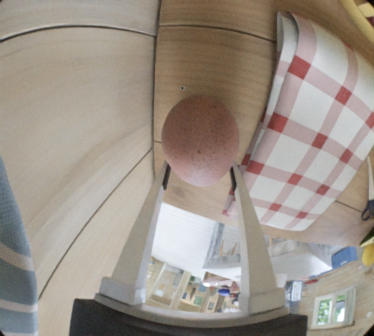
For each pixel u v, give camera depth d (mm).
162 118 139
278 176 123
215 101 81
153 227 84
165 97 123
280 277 305
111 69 69
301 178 114
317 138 85
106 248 123
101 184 100
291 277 342
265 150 113
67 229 69
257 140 113
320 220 141
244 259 62
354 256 866
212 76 98
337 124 68
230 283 1351
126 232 166
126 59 77
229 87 99
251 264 55
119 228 145
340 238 143
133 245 68
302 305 1457
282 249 266
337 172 90
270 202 147
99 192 100
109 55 62
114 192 121
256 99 97
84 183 81
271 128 100
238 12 55
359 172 76
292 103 80
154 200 93
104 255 121
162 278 7436
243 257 64
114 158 108
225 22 65
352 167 77
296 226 156
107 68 66
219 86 101
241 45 74
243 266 61
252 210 79
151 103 135
